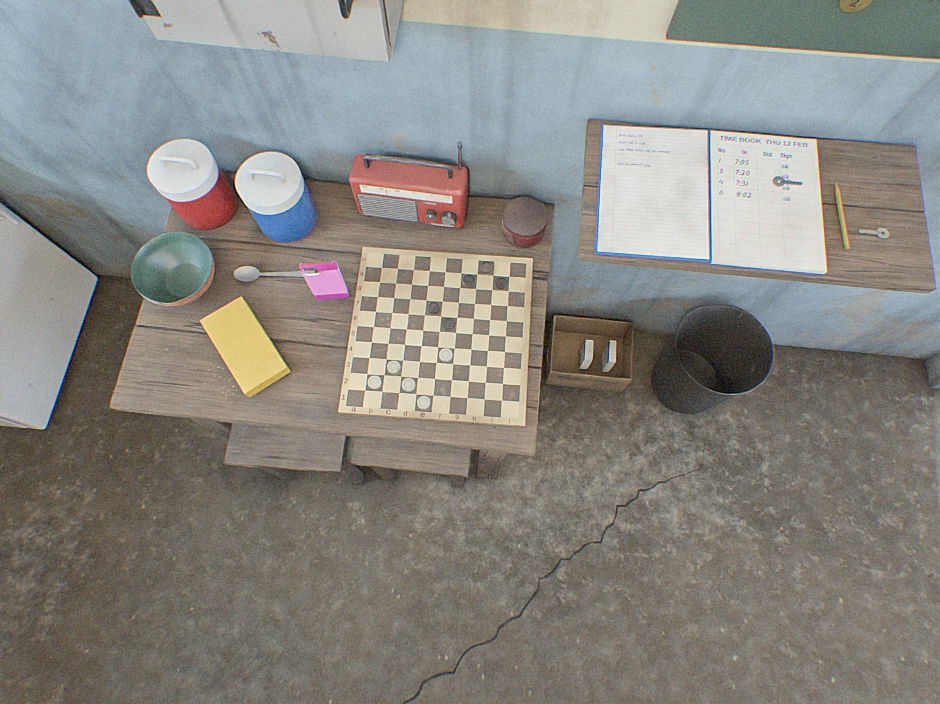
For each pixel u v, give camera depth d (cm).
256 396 128.0
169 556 188.0
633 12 95.1
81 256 205.9
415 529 190.6
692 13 92.5
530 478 195.7
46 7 107.6
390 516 191.8
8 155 153.1
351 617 182.4
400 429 125.7
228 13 86.5
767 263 105.6
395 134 128.4
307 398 127.9
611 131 115.5
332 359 130.7
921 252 107.7
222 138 136.4
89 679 177.2
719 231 107.6
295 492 194.2
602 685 176.7
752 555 188.3
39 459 197.6
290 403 127.5
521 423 124.9
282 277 136.9
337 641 180.3
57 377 198.8
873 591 185.1
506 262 136.9
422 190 128.1
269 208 126.2
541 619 182.3
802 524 191.4
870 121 111.1
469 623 181.9
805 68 101.6
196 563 187.3
